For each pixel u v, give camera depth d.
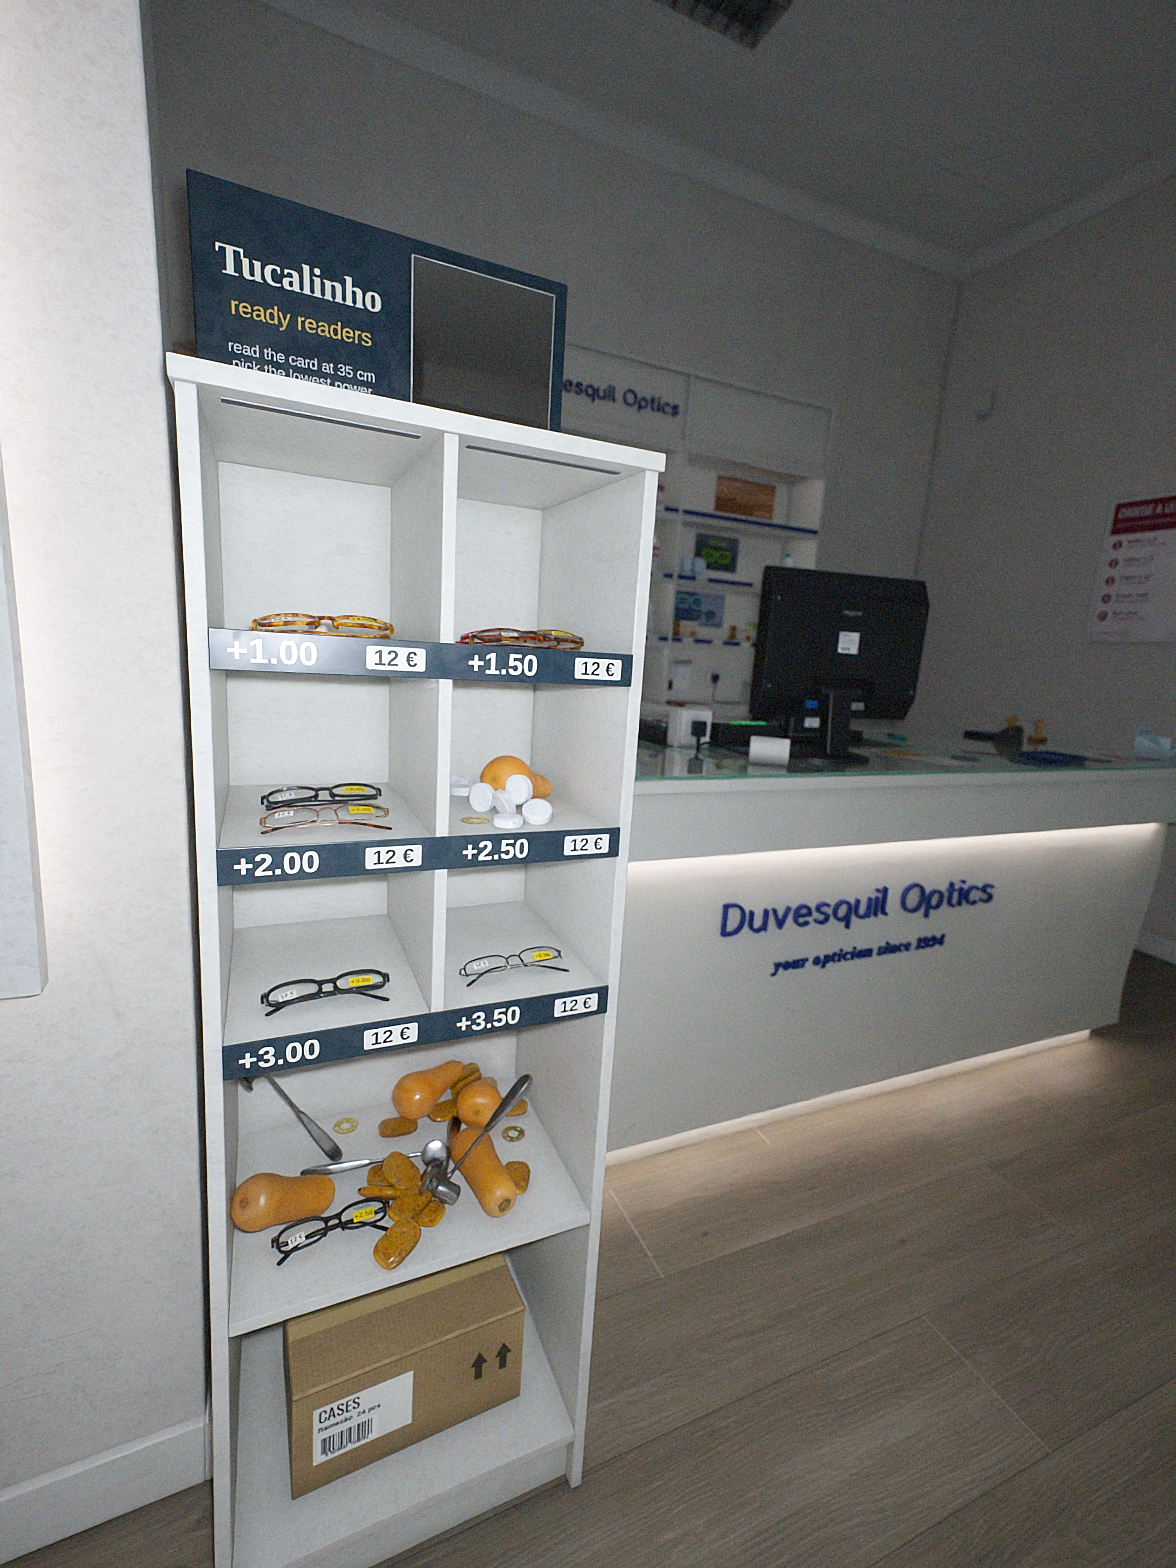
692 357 3.360
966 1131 1.853
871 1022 1.821
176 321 2.537
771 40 2.561
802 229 3.462
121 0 0.690
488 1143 0.983
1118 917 2.186
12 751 0.692
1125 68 2.609
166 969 0.869
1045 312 3.497
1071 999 2.170
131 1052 0.872
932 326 3.888
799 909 1.626
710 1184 1.605
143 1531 0.955
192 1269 0.956
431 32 2.626
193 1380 0.988
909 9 2.418
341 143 2.645
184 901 0.862
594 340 3.157
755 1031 1.660
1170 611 3.029
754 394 3.265
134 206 0.721
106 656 0.782
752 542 3.680
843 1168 1.686
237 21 2.465
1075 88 2.702
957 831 1.729
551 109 2.891
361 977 0.817
